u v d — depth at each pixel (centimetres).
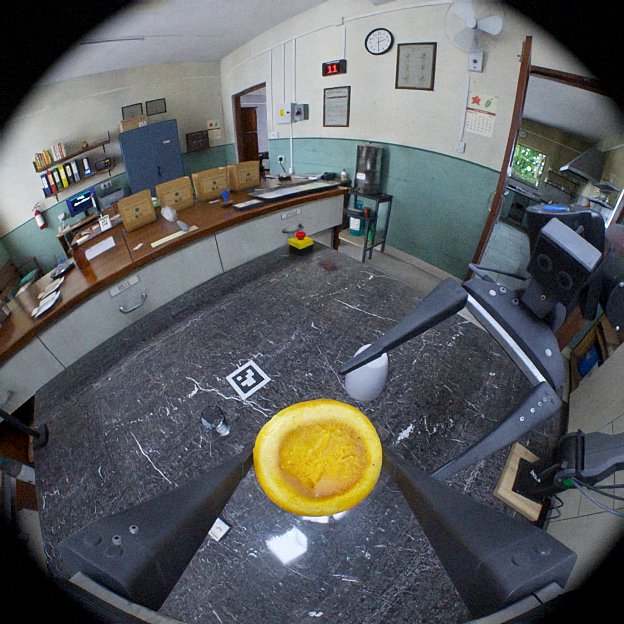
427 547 24.8
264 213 86.3
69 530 18.0
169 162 262.2
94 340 58.2
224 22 110.9
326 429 12.5
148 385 46.5
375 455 12.0
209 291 72.5
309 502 10.1
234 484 9.0
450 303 16.3
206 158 335.1
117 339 56.3
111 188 241.1
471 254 179.6
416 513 6.9
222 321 62.5
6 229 126.2
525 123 301.5
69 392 41.0
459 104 110.1
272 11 104.8
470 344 57.1
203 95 250.2
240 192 108.4
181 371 50.1
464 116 113.6
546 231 9.1
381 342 16.1
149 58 137.4
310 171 258.1
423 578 20.7
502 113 92.2
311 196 98.4
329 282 75.8
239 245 88.3
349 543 26.8
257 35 155.0
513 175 418.7
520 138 337.1
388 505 31.3
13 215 127.9
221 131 319.9
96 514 22.8
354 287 74.1
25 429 24.8
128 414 40.4
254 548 25.6
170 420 41.0
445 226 184.8
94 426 36.3
